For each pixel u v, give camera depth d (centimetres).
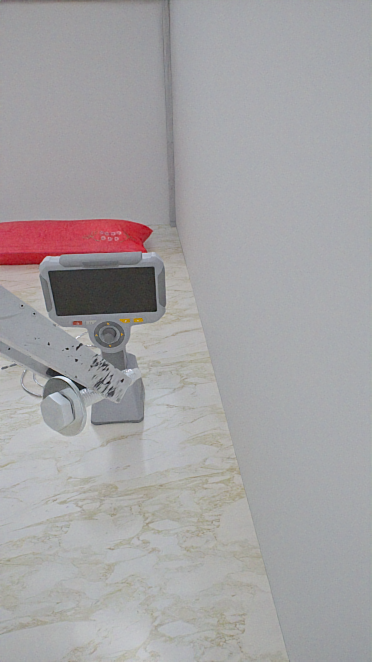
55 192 156.4
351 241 24.9
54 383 24.5
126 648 44.9
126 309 66.8
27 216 159.2
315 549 34.1
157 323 101.5
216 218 70.9
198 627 46.5
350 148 24.4
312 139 29.6
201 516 57.9
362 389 24.7
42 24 134.5
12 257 130.1
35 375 85.1
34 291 117.2
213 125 68.3
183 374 84.6
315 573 34.4
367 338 23.8
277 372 41.5
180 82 114.4
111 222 134.5
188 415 74.7
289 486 39.9
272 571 48.3
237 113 51.4
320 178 28.7
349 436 26.8
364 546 25.7
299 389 35.5
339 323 27.2
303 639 38.6
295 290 35.0
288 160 34.7
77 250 128.5
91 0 133.1
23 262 132.2
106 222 133.8
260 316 46.6
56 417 23.8
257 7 40.5
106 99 145.0
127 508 59.1
